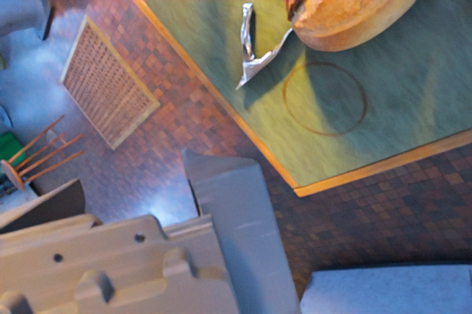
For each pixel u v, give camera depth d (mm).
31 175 5080
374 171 363
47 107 3164
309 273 1932
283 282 85
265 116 423
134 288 65
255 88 412
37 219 112
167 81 1855
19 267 65
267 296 85
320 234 1707
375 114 332
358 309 1358
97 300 60
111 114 2401
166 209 2637
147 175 2539
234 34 393
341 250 1669
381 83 313
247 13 364
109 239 67
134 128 2306
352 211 1501
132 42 1879
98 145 2827
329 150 388
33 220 109
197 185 87
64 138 3272
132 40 1871
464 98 272
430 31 266
